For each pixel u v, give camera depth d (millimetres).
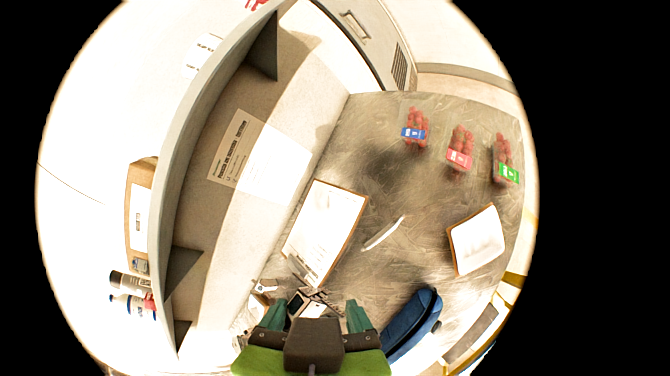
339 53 397
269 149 415
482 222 88
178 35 142
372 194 331
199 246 410
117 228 232
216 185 376
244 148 377
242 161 389
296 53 317
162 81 191
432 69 602
